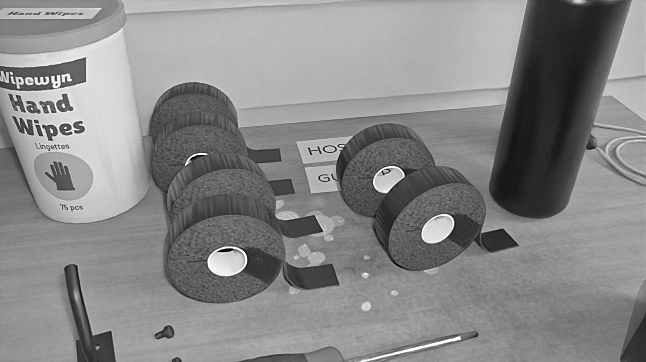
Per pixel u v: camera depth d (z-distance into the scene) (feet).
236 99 2.134
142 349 1.325
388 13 2.082
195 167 1.463
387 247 1.456
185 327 1.379
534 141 1.565
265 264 1.396
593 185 1.872
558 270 1.546
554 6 1.374
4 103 1.493
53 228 1.679
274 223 1.370
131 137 1.665
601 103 2.348
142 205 1.772
